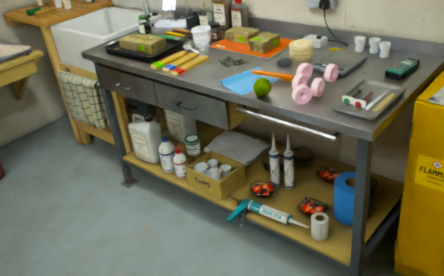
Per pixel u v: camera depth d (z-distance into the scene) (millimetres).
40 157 3317
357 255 1852
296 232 2092
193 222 2548
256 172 2522
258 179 2465
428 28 1925
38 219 2708
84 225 2620
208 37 2312
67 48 2933
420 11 1915
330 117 1592
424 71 1830
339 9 2150
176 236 2465
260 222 2179
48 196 2896
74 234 2562
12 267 2389
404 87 1686
